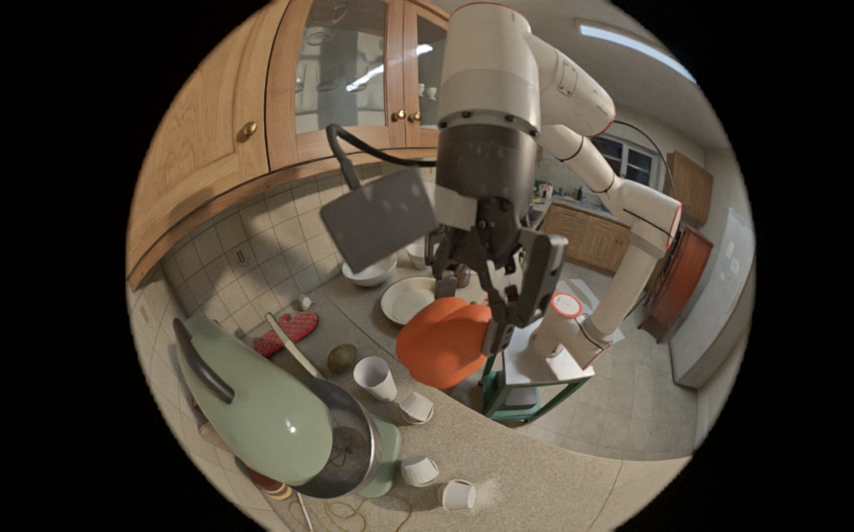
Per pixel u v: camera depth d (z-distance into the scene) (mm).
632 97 808
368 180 813
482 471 230
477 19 54
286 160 293
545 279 95
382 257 80
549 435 797
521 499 153
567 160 261
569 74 80
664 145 978
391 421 313
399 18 241
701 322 498
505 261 133
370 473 137
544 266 92
